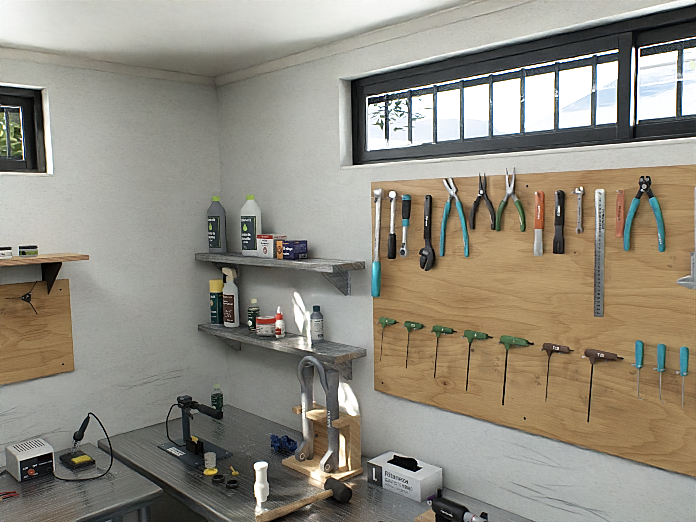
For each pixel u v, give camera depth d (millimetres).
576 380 1692
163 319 2720
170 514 2793
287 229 2557
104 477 2171
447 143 2043
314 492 2026
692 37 1530
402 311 2120
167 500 2779
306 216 2465
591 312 1647
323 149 2365
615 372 1613
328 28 2059
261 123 2625
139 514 2067
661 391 1535
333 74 2295
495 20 1802
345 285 2313
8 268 2280
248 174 2720
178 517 2822
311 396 2220
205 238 2844
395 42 2074
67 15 1867
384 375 2204
